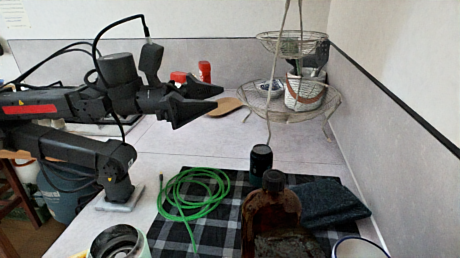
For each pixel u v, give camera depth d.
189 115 0.451
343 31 0.884
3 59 1.461
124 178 0.596
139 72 1.360
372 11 0.644
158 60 0.455
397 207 0.461
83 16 1.274
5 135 0.533
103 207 0.599
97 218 0.585
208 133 0.921
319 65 1.071
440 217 0.350
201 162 0.765
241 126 0.961
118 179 0.596
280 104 1.134
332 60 0.967
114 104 0.481
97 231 0.552
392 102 0.497
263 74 1.264
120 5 1.222
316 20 1.127
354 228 0.538
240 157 0.782
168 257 0.492
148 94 0.469
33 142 0.553
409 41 0.469
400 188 0.454
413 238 0.409
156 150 0.832
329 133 0.894
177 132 0.935
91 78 1.420
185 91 0.524
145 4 1.203
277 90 1.248
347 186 0.653
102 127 0.966
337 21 0.967
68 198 1.465
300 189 0.586
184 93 0.518
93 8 1.248
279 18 1.145
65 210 1.493
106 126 0.972
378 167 0.544
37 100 0.502
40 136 0.554
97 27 1.290
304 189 0.586
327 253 0.489
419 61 0.436
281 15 1.138
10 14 1.324
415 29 0.452
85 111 0.486
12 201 1.493
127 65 0.455
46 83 1.481
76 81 1.444
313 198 0.559
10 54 1.439
